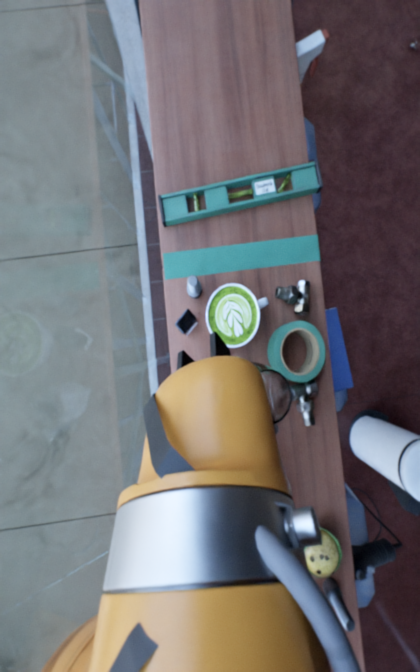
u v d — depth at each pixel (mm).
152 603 58
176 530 66
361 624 1488
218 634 53
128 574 65
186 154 478
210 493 70
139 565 65
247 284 470
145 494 77
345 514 457
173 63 484
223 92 484
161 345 1388
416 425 1542
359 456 1468
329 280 1567
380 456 1251
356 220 1586
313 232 477
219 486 72
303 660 56
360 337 1557
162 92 481
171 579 60
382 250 1582
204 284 468
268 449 91
